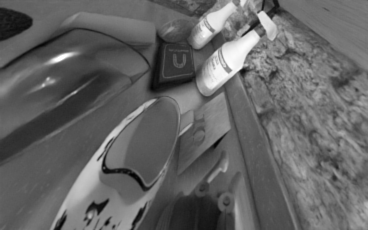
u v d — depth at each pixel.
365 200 0.217
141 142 0.166
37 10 0.191
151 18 0.321
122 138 0.115
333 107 0.264
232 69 0.267
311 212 0.236
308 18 0.269
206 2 0.676
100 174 0.099
